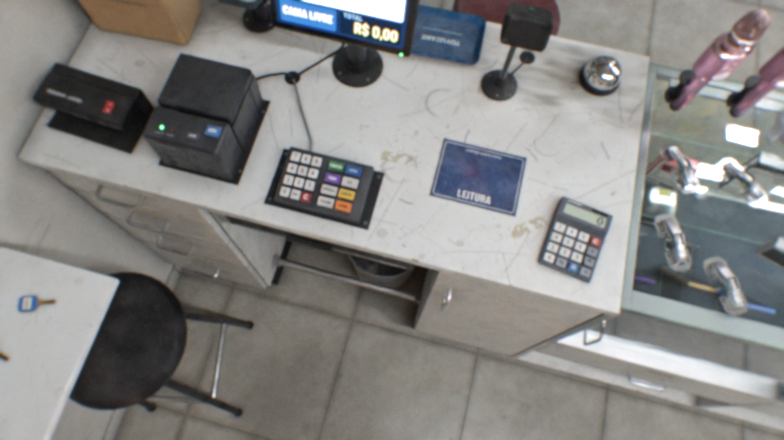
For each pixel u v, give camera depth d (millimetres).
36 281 897
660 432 1799
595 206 1050
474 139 1099
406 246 1022
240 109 1011
